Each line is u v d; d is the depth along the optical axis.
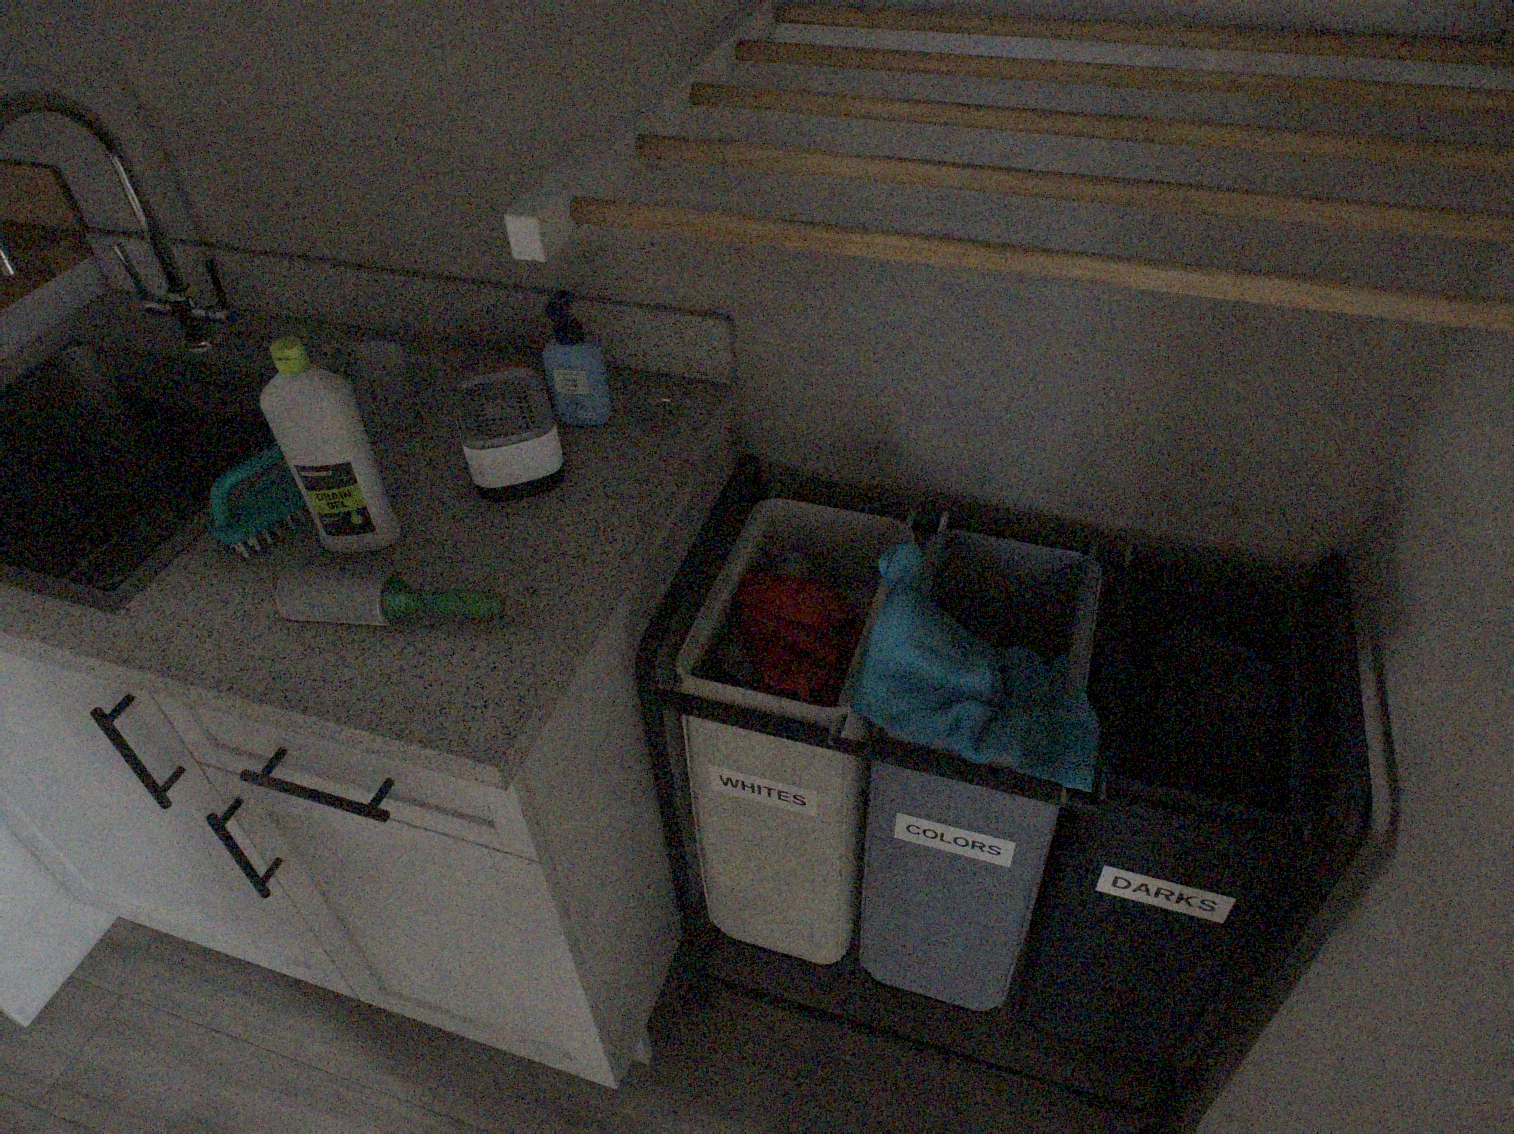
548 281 1.311
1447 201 0.933
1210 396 1.130
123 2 1.235
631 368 1.342
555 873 1.098
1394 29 0.850
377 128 1.240
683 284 1.250
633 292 1.280
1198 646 1.157
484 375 1.184
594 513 1.133
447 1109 1.555
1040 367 1.172
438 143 1.227
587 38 1.085
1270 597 1.181
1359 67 0.845
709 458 1.312
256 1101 1.574
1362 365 1.055
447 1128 1.536
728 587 1.209
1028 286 1.113
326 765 1.077
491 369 1.353
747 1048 1.604
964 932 1.274
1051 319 1.129
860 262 1.156
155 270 1.501
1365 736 0.958
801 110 0.725
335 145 1.276
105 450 1.515
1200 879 1.060
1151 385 1.144
